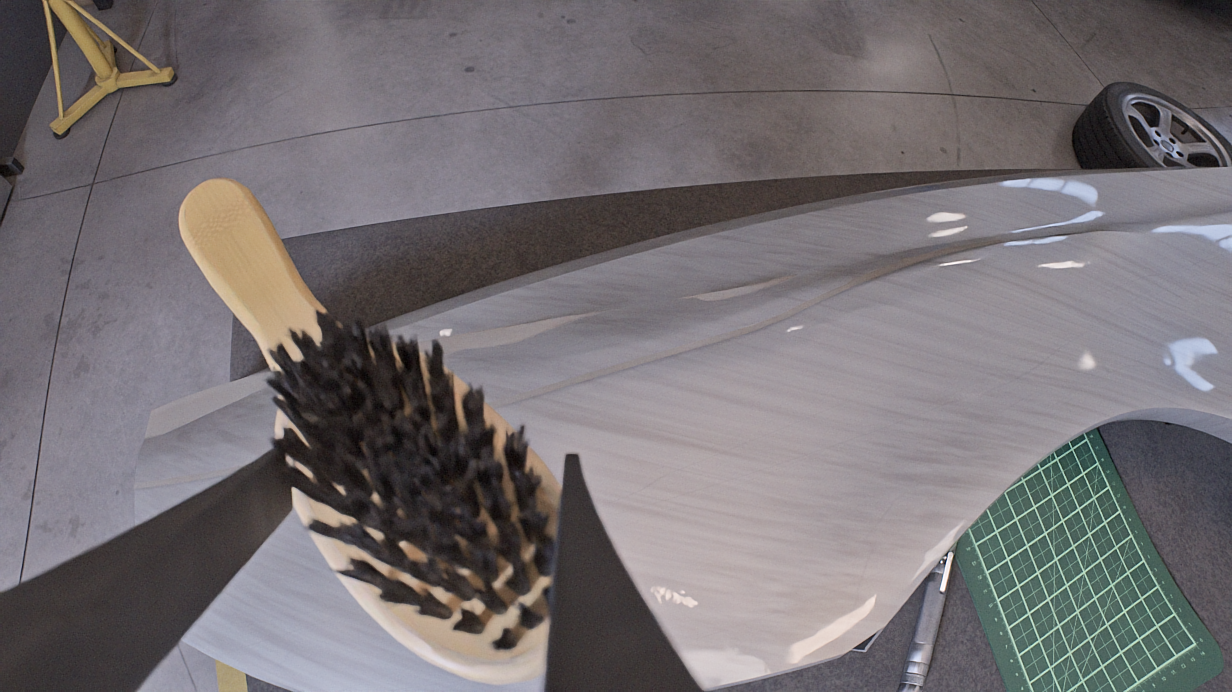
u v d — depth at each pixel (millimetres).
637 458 311
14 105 1523
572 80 1769
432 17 1866
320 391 152
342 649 270
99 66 1555
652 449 313
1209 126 1796
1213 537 460
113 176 1498
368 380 165
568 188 1584
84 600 75
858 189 599
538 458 166
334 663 267
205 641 269
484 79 1744
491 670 135
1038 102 2043
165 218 1447
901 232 408
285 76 1706
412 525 134
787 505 303
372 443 146
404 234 526
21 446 1135
